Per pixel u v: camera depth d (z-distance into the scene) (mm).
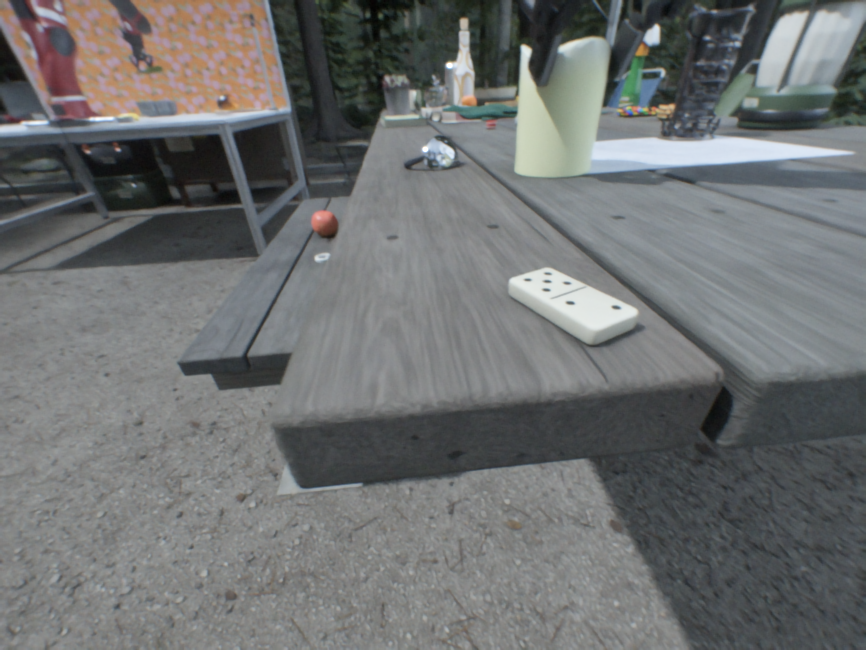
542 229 233
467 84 1438
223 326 760
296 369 125
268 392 1245
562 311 134
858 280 158
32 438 1122
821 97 522
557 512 849
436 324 145
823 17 486
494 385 114
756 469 916
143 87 2826
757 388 116
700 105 487
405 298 164
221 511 888
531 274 160
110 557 813
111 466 1020
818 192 271
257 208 3356
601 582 727
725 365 125
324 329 146
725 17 435
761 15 5320
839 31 486
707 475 909
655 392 115
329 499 904
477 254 203
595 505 859
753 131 574
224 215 3207
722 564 743
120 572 786
